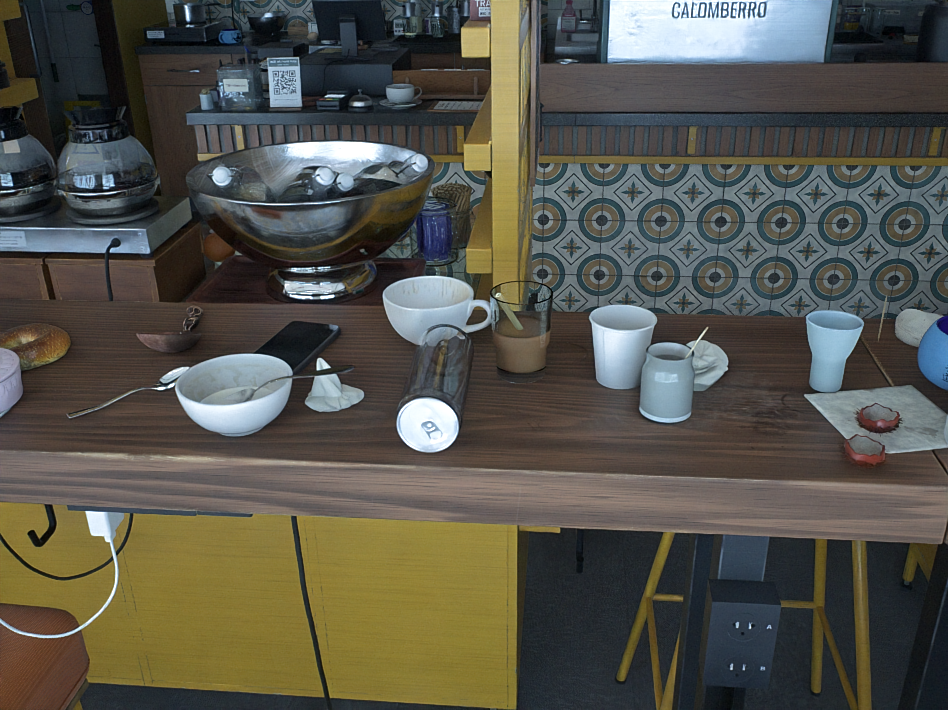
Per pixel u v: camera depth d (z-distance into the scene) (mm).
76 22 5366
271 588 1753
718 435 945
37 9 5356
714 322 1196
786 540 2478
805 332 1163
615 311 1060
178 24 4906
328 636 1792
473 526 1645
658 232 3208
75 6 5266
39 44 5443
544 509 910
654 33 2967
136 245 1530
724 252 3216
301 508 938
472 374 1077
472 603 1721
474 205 3232
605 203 3183
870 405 992
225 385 1011
